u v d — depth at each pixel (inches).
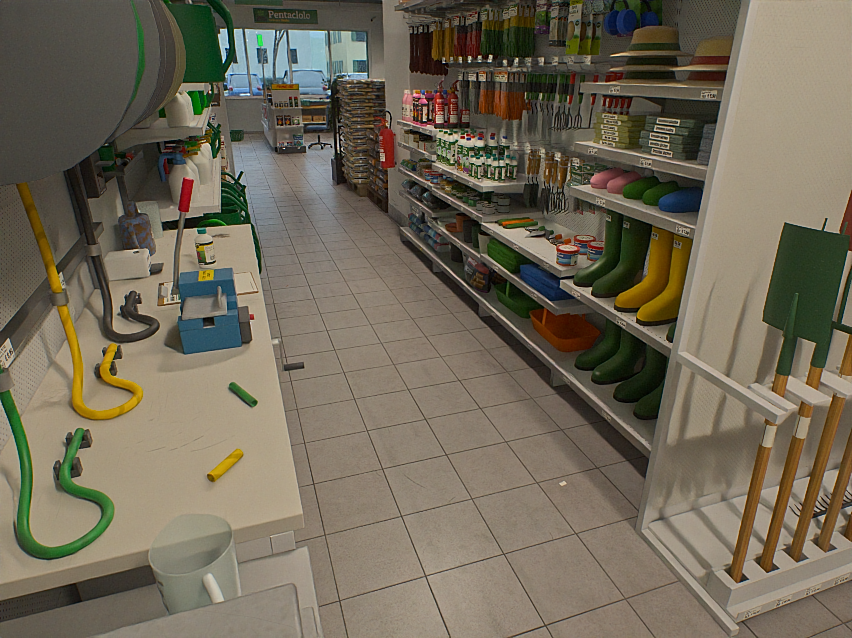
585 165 115.49
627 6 94.63
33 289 55.52
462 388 120.43
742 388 61.86
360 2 577.59
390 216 259.03
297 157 435.84
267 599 7.59
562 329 133.59
